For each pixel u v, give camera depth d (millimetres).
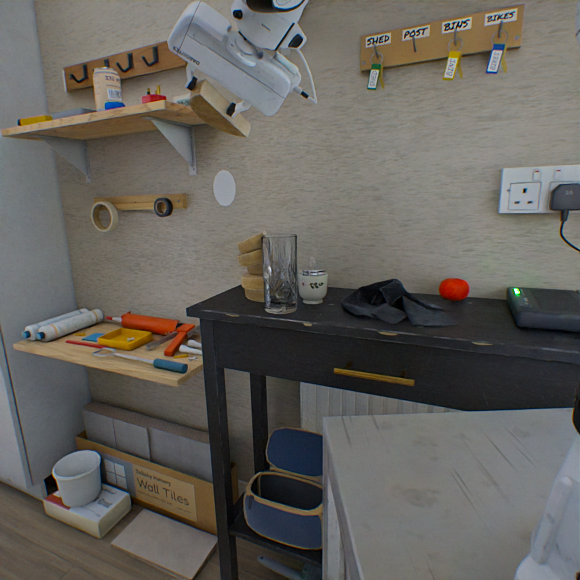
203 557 1127
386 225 914
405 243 904
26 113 1234
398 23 812
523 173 745
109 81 979
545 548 259
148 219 1216
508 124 769
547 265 793
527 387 611
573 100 718
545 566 262
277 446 1051
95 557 1156
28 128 1061
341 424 457
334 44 875
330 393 995
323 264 1002
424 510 327
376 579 270
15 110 1203
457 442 415
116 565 1129
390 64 822
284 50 923
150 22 1063
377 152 887
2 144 1176
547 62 722
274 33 548
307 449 1023
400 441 421
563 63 712
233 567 1021
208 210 1114
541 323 630
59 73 1244
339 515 375
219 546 1007
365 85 866
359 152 904
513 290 768
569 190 699
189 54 603
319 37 885
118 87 1000
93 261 1364
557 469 368
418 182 864
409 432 436
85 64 1156
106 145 1225
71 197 1343
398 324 694
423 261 896
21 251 1253
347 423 458
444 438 422
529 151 764
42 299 1330
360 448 412
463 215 839
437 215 862
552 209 717
